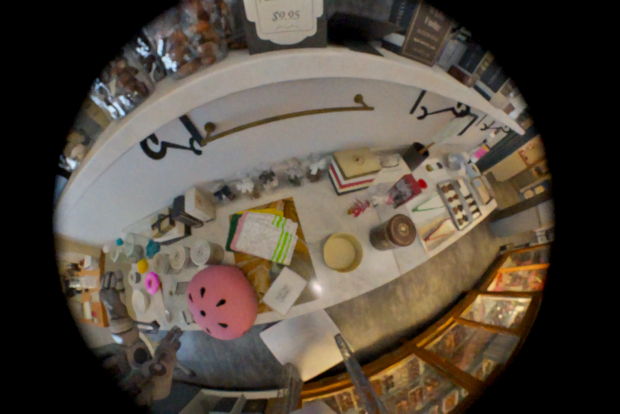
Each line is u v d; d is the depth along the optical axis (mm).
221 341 1056
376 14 99
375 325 1113
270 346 926
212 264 429
